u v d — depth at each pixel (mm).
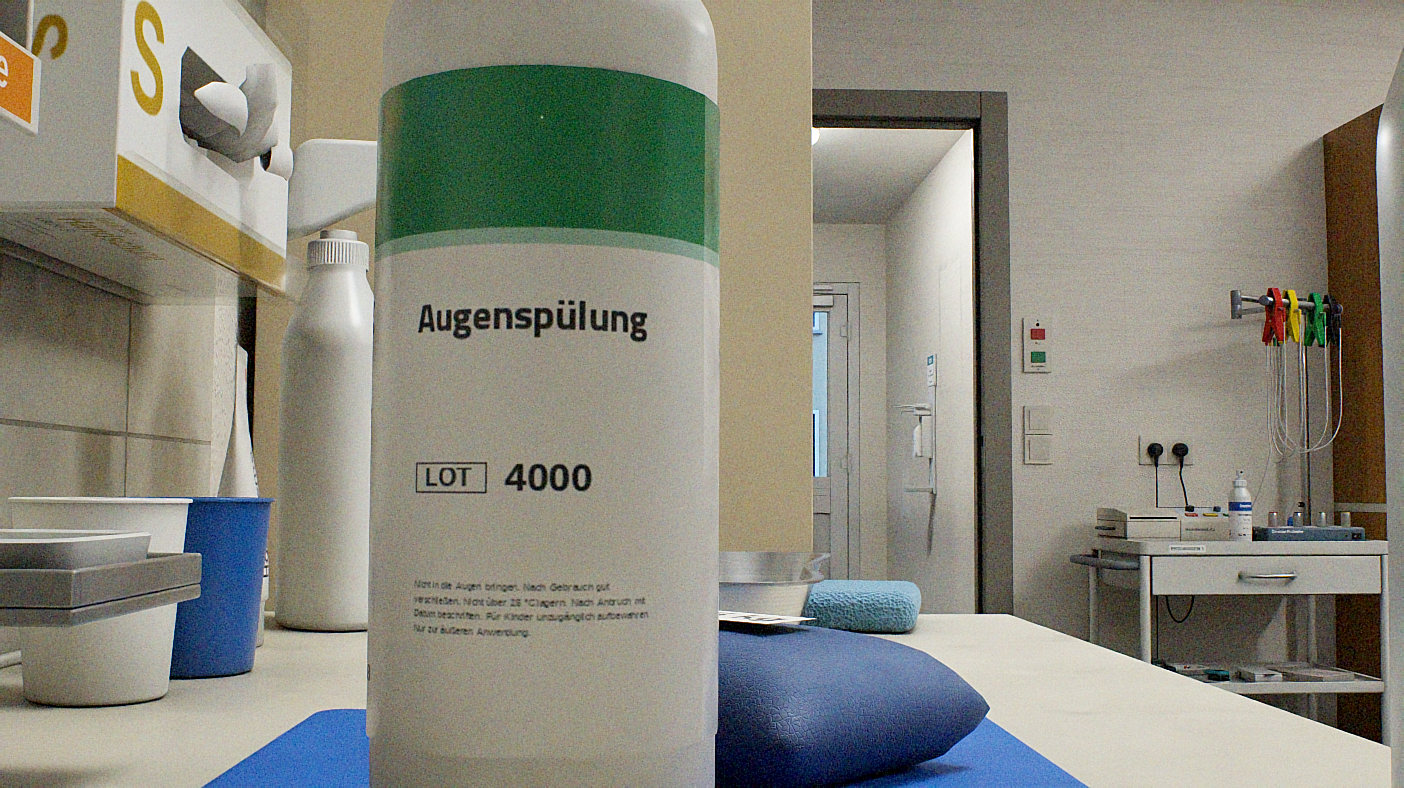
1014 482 3942
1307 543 3446
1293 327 3526
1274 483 3958
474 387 246
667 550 253
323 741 396
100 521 475
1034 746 417
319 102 958
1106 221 3998
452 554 245
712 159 271
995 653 658
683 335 259
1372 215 3742
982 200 3984
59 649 473
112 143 510
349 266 770
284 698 504
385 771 254
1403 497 233
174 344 801
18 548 303
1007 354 3954
